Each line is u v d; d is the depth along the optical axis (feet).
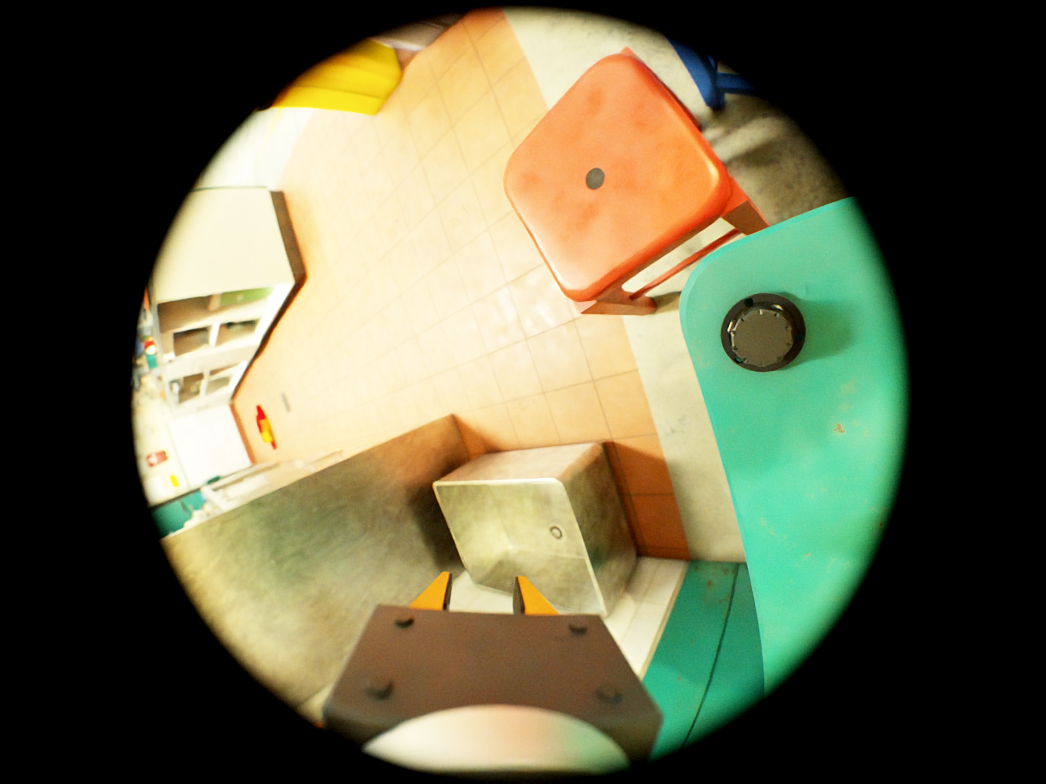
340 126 4.821
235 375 12.344
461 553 4.198
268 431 12.223
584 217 1.621
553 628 0.346
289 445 11.208
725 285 0.622
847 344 0.524
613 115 1.387
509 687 0.253
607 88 1.354
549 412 3.963
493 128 3.318
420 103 3.771
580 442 3.820
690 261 2.072
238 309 7.054
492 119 3.291
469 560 4.263
